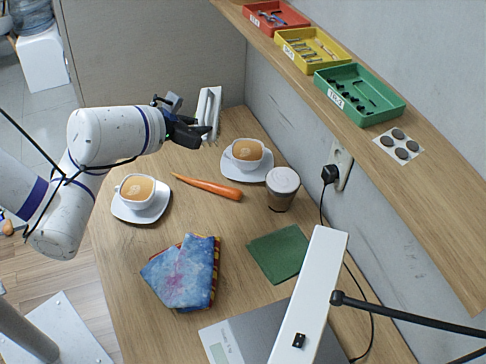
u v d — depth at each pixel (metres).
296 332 0.426
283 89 1.035
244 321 0.755
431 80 0.536
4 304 1.069
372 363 0.725
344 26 0.698
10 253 1.792
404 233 0.711
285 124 1.090
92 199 0.687
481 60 0.430
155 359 0.727
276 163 1.112
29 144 2.353
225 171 1.067
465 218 0.435
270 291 0.845
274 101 1.112
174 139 0.765
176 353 0.739
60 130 2.449
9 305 1.111
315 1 0.757
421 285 0.690
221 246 0.922
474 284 0.371
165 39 1.043
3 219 1.934
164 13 0.980
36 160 2.255
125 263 0.879
